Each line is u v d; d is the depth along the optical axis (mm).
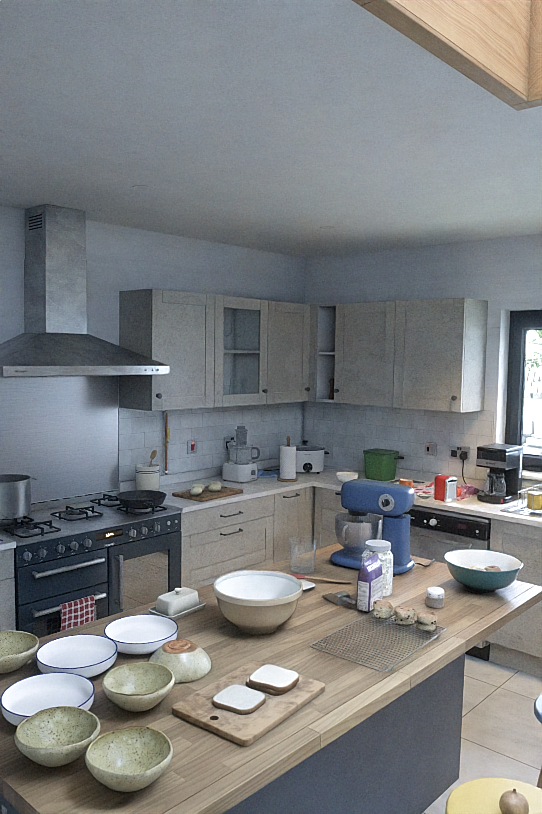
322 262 5367
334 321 5171
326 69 1825
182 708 1650
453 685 2771
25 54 1751
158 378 4045
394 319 4563
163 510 3832
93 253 4044
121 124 2296
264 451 5251
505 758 3020
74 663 1899
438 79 1876
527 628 3765
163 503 3983
